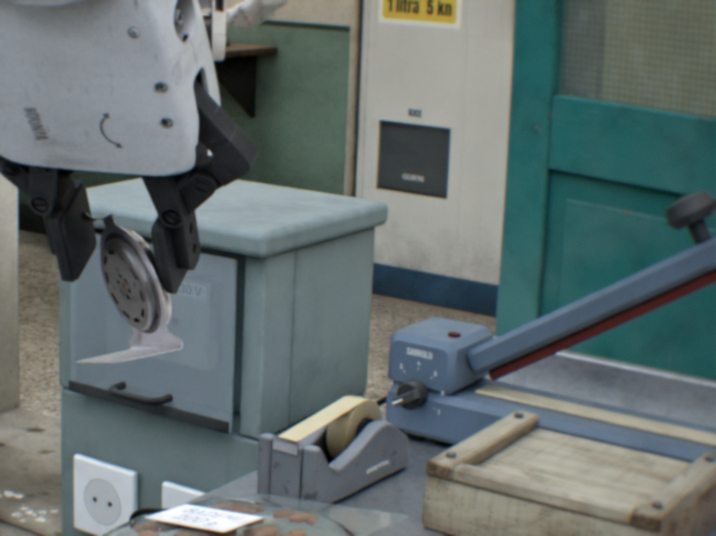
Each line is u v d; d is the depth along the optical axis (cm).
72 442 156.7
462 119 523.6
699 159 247.0
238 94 560.2
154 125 63.2
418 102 533.0
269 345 140.1
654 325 260.0
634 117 255.9
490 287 529.4
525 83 273.1
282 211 145.1
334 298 148.2
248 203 148.8
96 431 154.3
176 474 148.7
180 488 147.7
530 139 274.3
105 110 63.2
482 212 525.9
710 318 250.7
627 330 264.7
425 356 133.3
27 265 591.7
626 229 261.7
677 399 137.4
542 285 278.8
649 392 139.1
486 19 510.0
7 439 392.8
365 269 152.3
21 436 395.5
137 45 60.7
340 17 540.0
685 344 255.5
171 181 66.5
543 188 273.8
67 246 70.5
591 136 263.7
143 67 61.3
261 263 137.5
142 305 71.0
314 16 546.7
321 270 145.3
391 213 548.9
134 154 64.6
